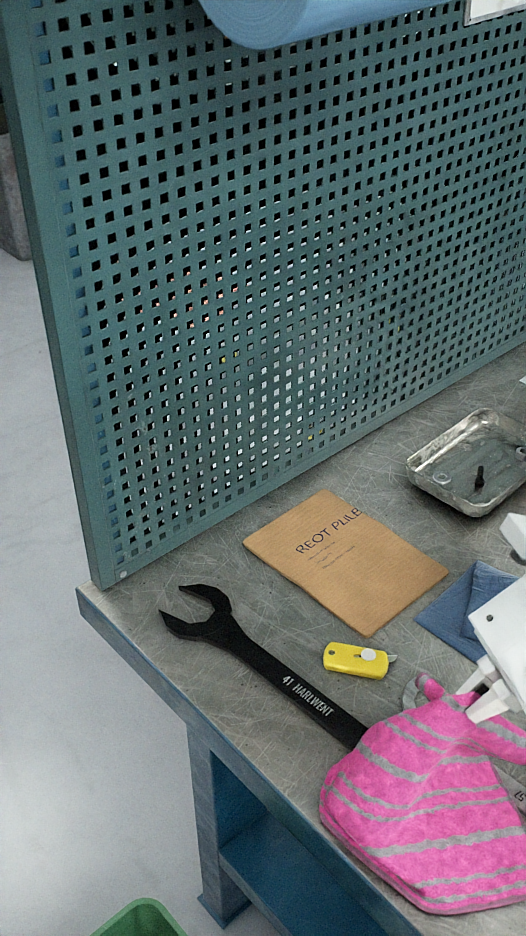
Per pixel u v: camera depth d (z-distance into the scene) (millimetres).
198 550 1114
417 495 1190
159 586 1068
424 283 1206
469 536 1130
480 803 833
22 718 1990
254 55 840
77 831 1785
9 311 3375
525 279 1385
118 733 1958
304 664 978
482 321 1358
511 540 662
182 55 788
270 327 1039
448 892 774
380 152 1022
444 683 957
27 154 734
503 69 1137
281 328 1052
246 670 972
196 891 1692
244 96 855
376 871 797
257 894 1423
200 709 934
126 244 845
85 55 728
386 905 783
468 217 1202
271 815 1524
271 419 1123
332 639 1004
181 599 1052
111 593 1060
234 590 1062
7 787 1860
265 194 934
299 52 874
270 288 1007
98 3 714
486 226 1241
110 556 1041
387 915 790
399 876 791
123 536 1040
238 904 1648
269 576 1079
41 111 725
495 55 1079
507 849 803
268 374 1077
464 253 1237
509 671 730
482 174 1176
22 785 1864
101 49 734
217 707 936
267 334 1041
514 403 1349
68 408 897
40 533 2445
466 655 984
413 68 993
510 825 819
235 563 1096
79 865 1732
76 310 842
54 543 2415
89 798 1840
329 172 982
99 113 761
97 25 722
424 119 1046
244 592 1059
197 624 1012
